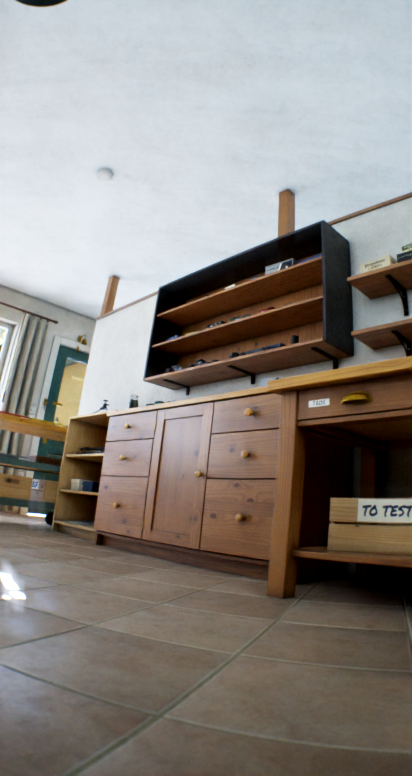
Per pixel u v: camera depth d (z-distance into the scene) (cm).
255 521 170.1
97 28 170.8
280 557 132.5
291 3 153.4
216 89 210.3
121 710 44.9
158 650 70.8
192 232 350.2
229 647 75.9
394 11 149.1
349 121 223.9
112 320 394.8
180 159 268.2
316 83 200.2
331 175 271.3
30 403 450.7
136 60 191.9
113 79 204.6
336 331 206.6
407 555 120.0
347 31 165.2
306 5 153.6
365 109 213.4
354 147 243.9
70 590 112.7
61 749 33.3
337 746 37.8
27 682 48.8
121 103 222.2
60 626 77.8
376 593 138.8
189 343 281.1
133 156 266.7
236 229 342.0
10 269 422.8
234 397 198.6
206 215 326.8
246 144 251.2
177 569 176.7
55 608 91.1
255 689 55.4
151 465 223.7
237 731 41.7
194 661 66.5
